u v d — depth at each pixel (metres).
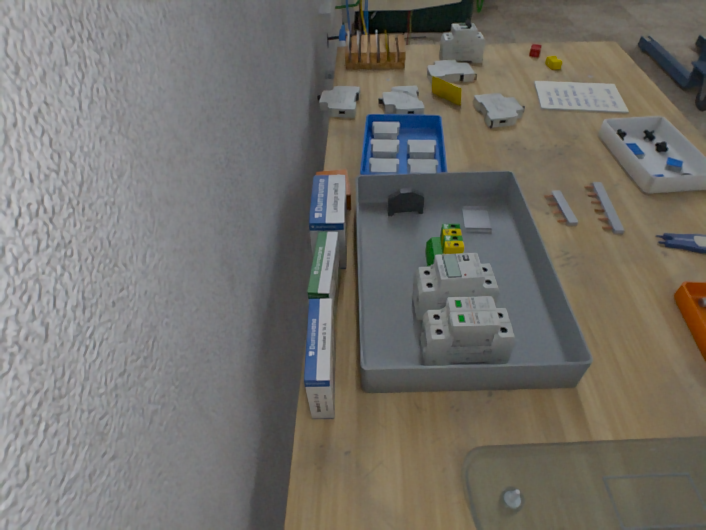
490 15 3.321
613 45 1.007
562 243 0.594
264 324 0.487
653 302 0.525
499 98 0.824
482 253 0.581
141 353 0.224
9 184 0.142
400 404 0.449
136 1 0.220
